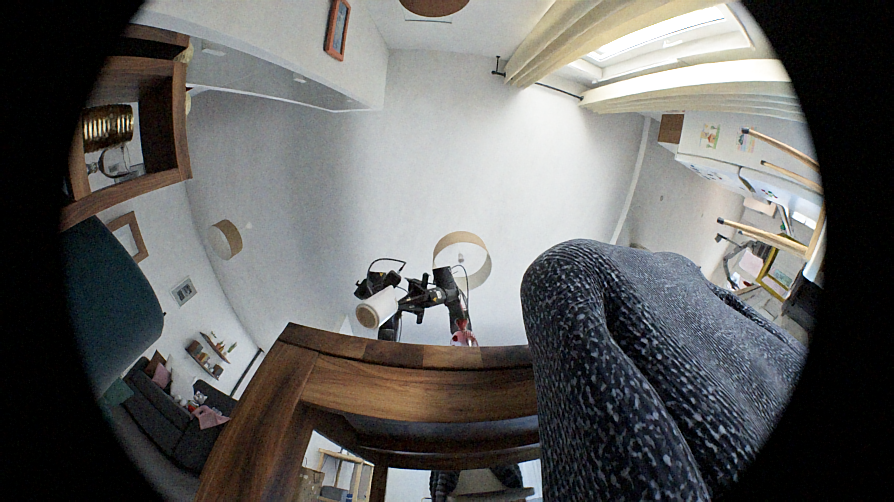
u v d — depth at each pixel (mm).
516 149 1806
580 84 1461
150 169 259
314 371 235
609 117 1584
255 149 1680
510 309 2725
